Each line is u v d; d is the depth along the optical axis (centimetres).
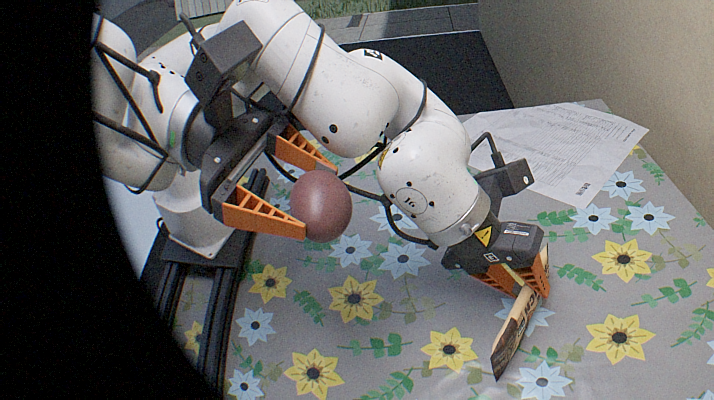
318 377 33.5
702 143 83.6
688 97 87.3
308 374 33.4
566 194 71.0
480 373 39.2
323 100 33.8
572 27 151.7
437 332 43.9
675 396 36.5
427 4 488.4
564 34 160.9
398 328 43.5
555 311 48.8
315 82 33.7
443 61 336.4
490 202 43.0
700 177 84.9
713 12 76.4
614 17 118.0
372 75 38.4
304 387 31.4
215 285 37.7
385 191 37.9
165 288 32.5
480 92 289.4
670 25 91.3
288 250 51.5
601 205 68.6
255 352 33.2
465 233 38.9
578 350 43.2
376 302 46.7
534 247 41.4
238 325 35.9
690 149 88.0
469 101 277.0
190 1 447.1
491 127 89.9
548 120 93.4
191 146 25.9
